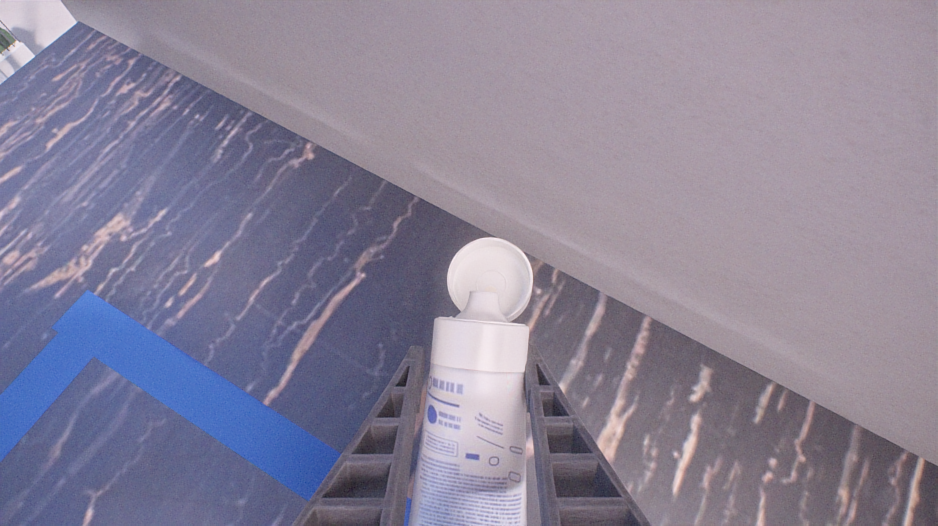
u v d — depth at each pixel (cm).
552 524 13.2
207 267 38.2
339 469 15.0
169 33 59.1
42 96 44.0
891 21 23.4
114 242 38.8
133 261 38.2
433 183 56.3
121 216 39.7
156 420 33.8
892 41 24.0
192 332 36.2
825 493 33.2
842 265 36.4
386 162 57.8
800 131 29.9
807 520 32.5
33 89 44.2
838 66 26.0
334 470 15.0
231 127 43.2
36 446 33.0
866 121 27.5
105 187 40.6
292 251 38.9
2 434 33.2
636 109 34.5
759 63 27.9
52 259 38.1
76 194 40.3
